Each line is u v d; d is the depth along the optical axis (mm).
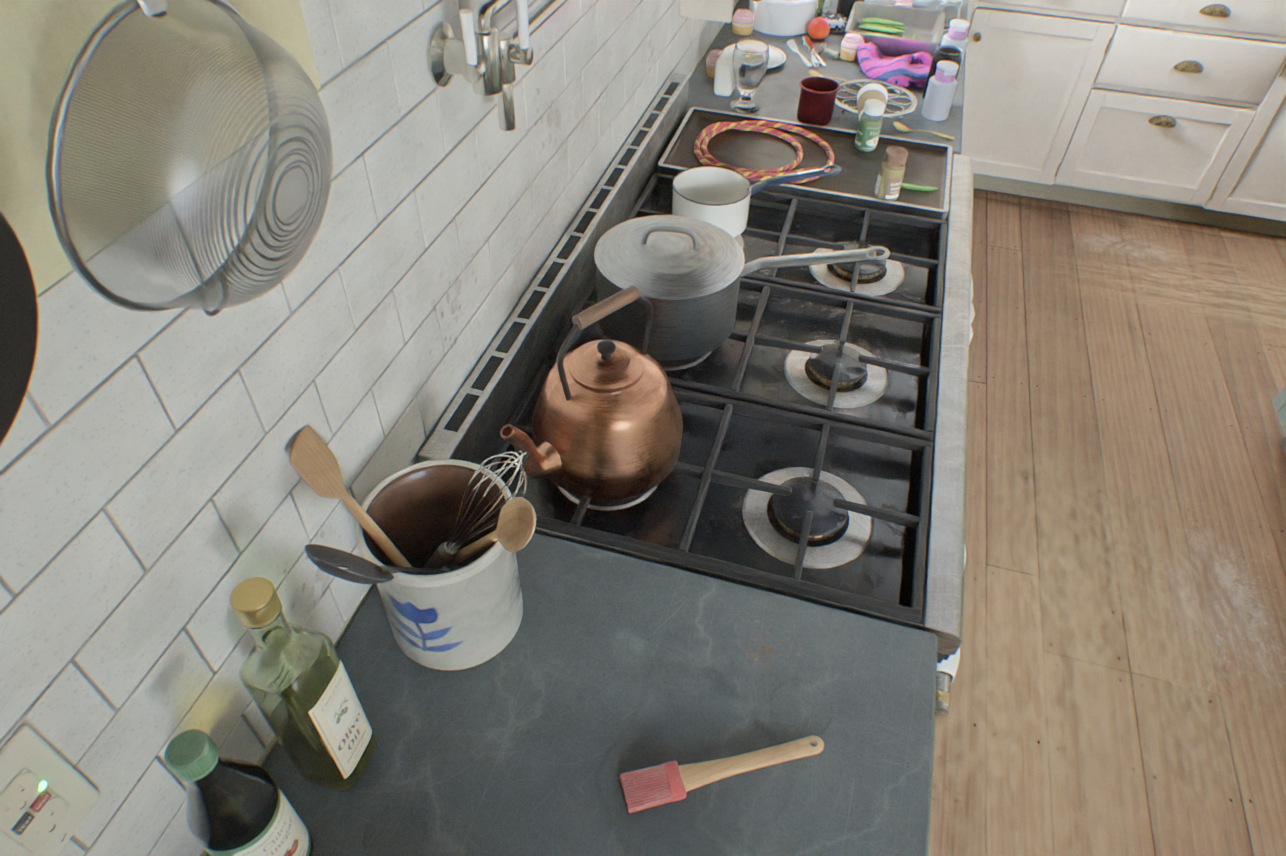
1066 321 2900
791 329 1403
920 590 989
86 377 539
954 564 1032
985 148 3341
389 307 891
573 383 1025
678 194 1480
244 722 797
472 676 908
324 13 686
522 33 875
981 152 3357
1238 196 3204
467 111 966
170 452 626
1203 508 2312
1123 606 2079
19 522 514
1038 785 1759
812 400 1280
